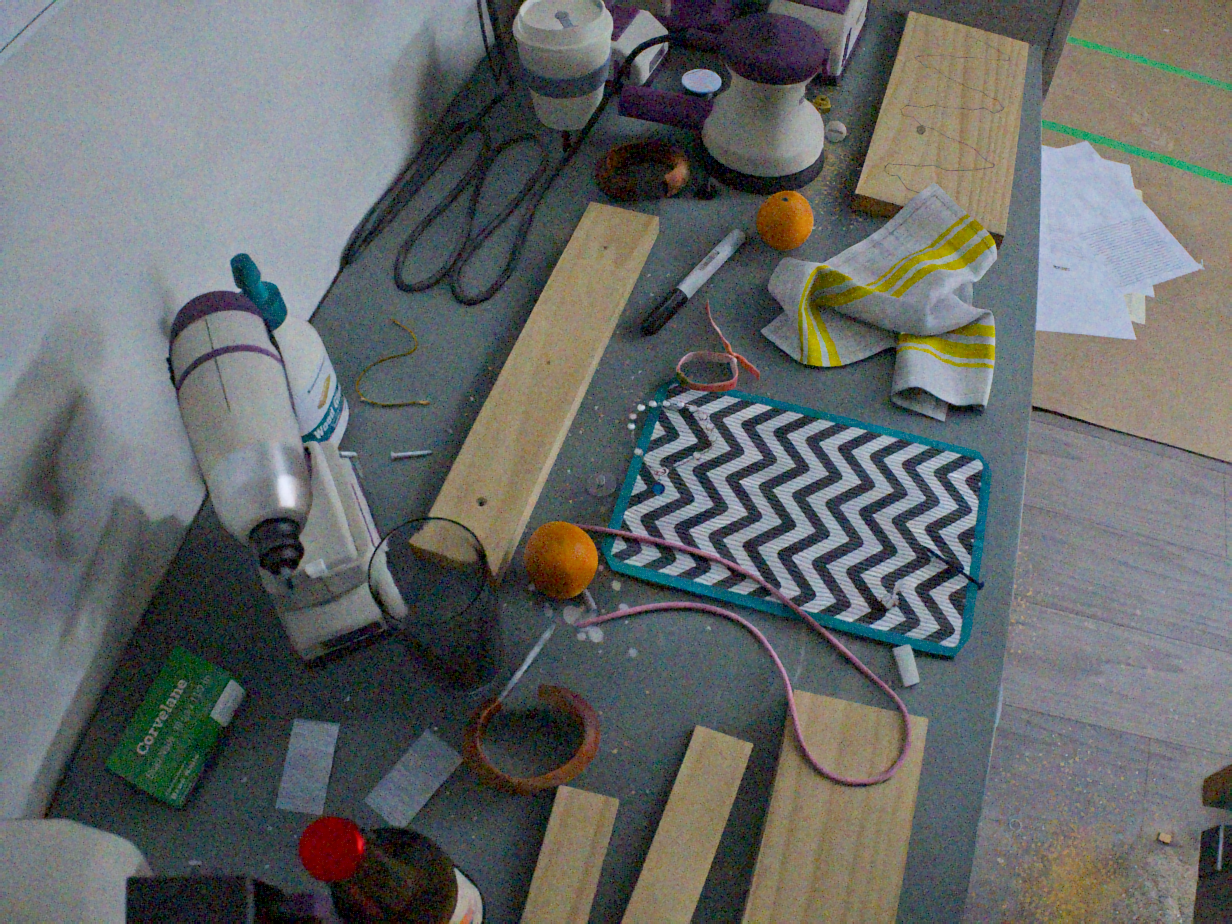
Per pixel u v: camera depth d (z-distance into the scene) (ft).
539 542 2.076
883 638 2.111
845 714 1.973
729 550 2.229
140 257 1.858
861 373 2.509
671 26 3.191
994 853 4.177
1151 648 4.686
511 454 2.310
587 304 2.552
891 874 1.797
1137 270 6.075
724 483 2.322
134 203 1.790
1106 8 7.870
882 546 2.230
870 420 2.432
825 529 2.255
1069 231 6.246
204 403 1.527
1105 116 6.976
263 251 2.313
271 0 2.014
